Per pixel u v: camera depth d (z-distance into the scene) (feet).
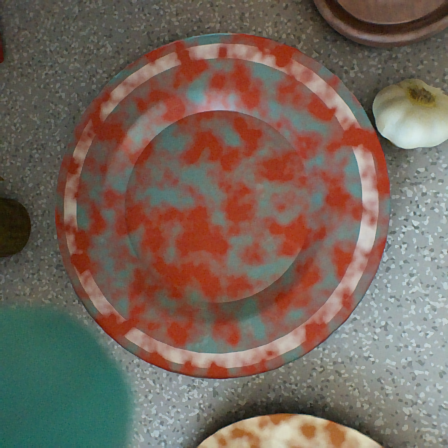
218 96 1.066
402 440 0.972
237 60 1.037
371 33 0.941
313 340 0.966
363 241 0.951
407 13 0.923
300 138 1.015
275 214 1.042
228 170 1.074
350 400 1.001
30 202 1.226
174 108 1.095
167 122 1.112
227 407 1.070
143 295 1.083
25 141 1.238
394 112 0.878
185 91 1.073
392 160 0.999
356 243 0.956
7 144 1.252
